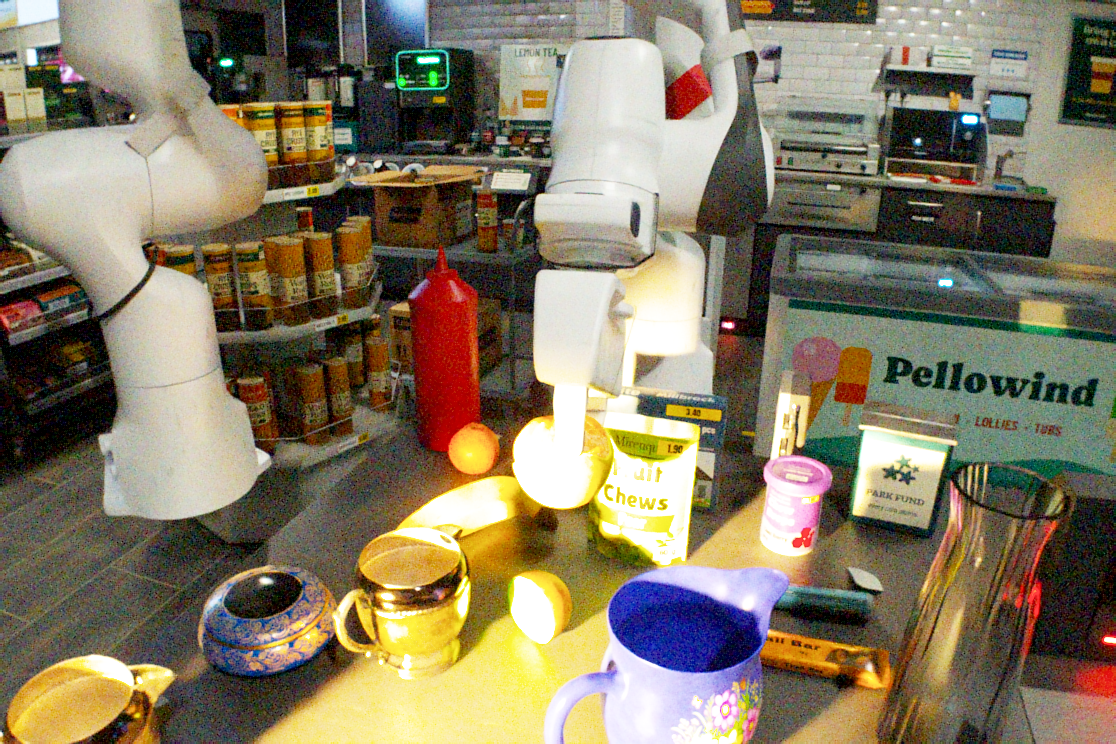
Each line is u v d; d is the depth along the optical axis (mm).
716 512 758
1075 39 3740
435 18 4812
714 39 603
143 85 607
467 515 695
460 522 693
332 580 642
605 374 516
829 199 3841
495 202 2714
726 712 396
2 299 2679
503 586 641
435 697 517
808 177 3822
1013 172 4096
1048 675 523
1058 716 483
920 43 4016
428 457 866
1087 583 520
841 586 640
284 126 1949
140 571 2092
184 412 708
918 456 685
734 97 599
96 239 613
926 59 4038
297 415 2164
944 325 1964
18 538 2209
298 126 1965
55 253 613
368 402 2453
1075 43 3747
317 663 544
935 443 674
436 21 4813
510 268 2723
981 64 3955
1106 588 516
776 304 2094
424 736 482
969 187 3596
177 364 692
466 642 572
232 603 539
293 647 523
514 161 4305
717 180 583
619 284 484
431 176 3092
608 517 670
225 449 754
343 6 4961
